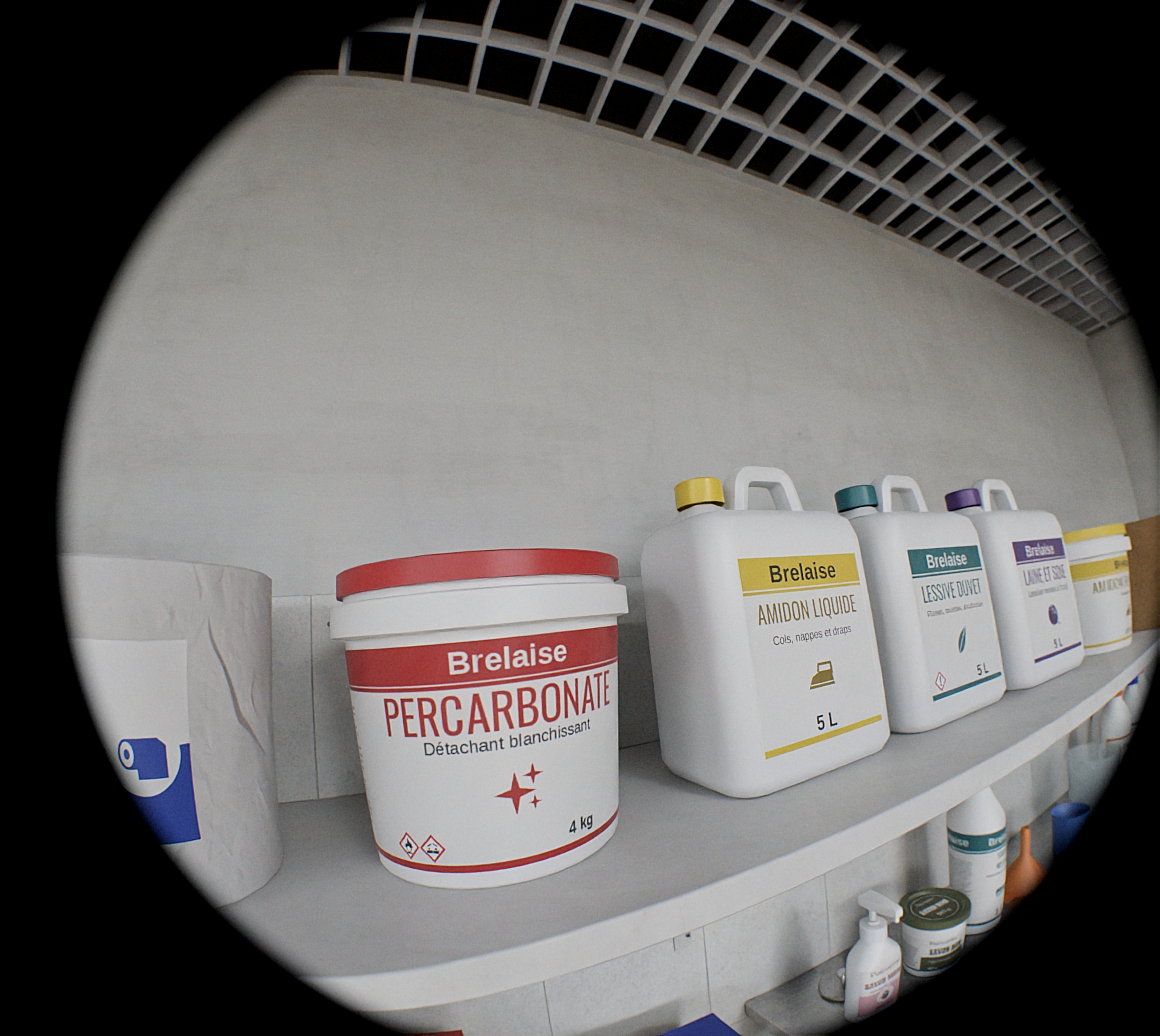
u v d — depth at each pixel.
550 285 0.658
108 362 0.423
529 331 0.629
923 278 1.080
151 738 0.208
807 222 0.939
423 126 0.640
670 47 0.934
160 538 0.419
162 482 0.430
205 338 0.472
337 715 0.449
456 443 0.558
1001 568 0.554
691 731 0.393
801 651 0.387
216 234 0.496
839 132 1.119
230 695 0.257
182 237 0.479
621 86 0.829
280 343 0.504
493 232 0.643
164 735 0.214
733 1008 0.521
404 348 0.559
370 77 0.626
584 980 0.471
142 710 0.207
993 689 0.491
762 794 0.349
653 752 0.519
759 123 0.771
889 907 0.455
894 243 1.066
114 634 0.206
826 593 0.414
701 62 0.962
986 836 0.562
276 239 0.525
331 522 0.487
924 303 1.050
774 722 0.360
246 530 0.454
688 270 0.768
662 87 0.693
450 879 0.254
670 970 0.507
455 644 0.268
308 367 0.511
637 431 0.658
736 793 0.351
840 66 1.199
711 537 0.383
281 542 0.464
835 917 0.605
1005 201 0.952
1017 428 1.099
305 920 0.215
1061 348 1.387
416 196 0.610
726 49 0.628
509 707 0.270
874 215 1.021
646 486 0.643
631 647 0.583
